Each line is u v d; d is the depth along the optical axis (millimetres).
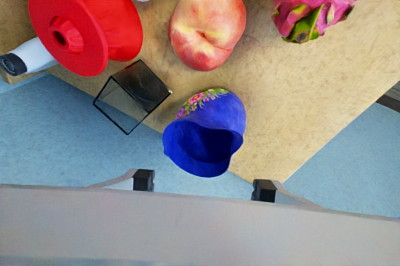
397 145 820
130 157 452
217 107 285
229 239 68
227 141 366
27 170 381
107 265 59
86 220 73
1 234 66
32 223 71
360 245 72
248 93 348
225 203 88
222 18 235
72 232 67
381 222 86
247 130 388
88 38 301
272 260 62
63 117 470
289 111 340
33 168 385
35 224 70
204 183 463
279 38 291
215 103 289
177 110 422
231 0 236
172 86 395
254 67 322
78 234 67
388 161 733
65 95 512
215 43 251
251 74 330
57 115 469
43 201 82
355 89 293
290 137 365
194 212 80
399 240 77
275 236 72
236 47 316
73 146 432
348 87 294
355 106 304
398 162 746
